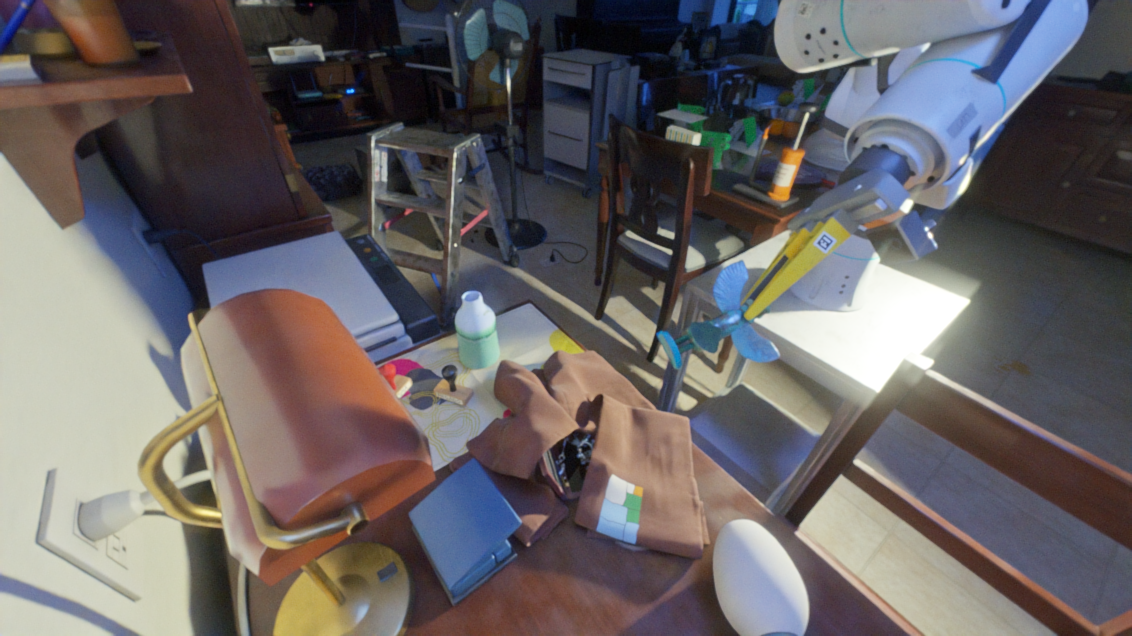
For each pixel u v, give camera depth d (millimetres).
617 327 2066
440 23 4548
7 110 478
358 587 481
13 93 435
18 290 411
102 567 344
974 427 611
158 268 891
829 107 799
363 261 986
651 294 2283
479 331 721
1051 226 2726
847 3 429
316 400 265
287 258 977
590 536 554
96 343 510
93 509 345
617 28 3687
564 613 490
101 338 527
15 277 415
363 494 246
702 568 530
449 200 1762
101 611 333
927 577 1238
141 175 906
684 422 684
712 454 1292
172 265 1033
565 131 3016
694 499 588
